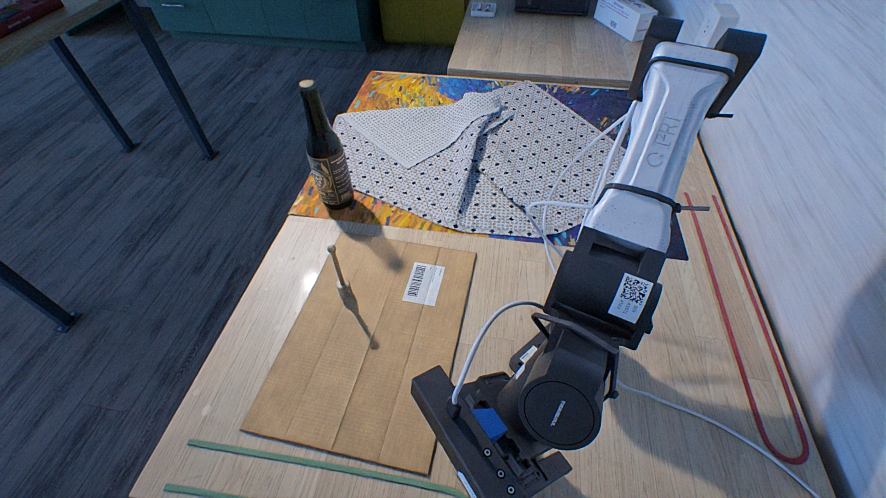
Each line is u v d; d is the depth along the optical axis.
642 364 0.566
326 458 0.495
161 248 1.906
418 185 0.805
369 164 0.849
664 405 0.530
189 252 1.890
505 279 0.662
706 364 0.565
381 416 0.522
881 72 0.493
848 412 0.484
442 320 0.610
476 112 0.922
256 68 3.018
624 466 0.485
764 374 0.555
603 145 0.881
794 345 0.579
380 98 1.019
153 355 1.561
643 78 0.384
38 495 1.266
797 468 0.482
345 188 0.735
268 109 2.659
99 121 2.593
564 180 0.809
